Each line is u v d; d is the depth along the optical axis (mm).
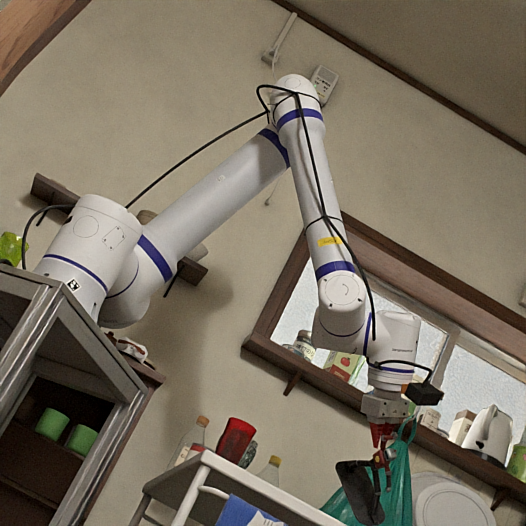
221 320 3086
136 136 3197
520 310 3432
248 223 3220
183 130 3255
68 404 2849
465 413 3345
